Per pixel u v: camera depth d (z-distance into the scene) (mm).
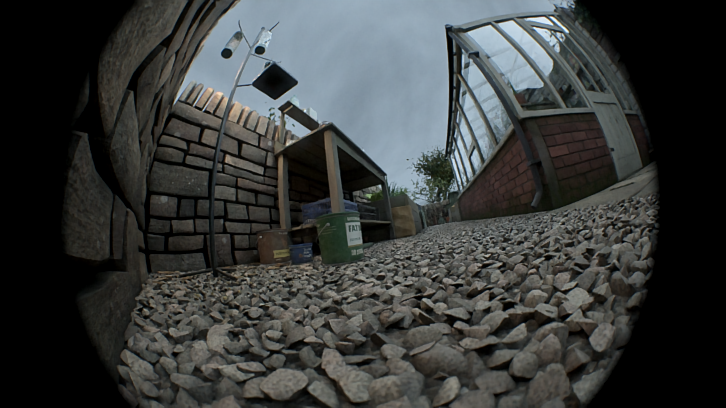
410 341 120
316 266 669
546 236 237
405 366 84
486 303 130
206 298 234
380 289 261
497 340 72
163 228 477
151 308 115
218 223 802
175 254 530
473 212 2738
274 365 89
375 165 1873
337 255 651
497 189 1473
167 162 534
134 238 173
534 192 772
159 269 407
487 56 1282
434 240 933
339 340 145
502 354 57
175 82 253
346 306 226
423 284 253
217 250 753
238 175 992
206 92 718
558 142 551
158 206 462
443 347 88
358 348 127
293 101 1462
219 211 817
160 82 120
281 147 1365
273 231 896
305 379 73
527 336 63
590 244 88
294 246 800
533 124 645
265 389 57
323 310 234
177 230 557
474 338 92
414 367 85
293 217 1416
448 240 734
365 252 976
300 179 1609
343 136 1225
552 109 544
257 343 115
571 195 501
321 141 1240
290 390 61
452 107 2170
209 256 698
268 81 685
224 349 94
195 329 110
